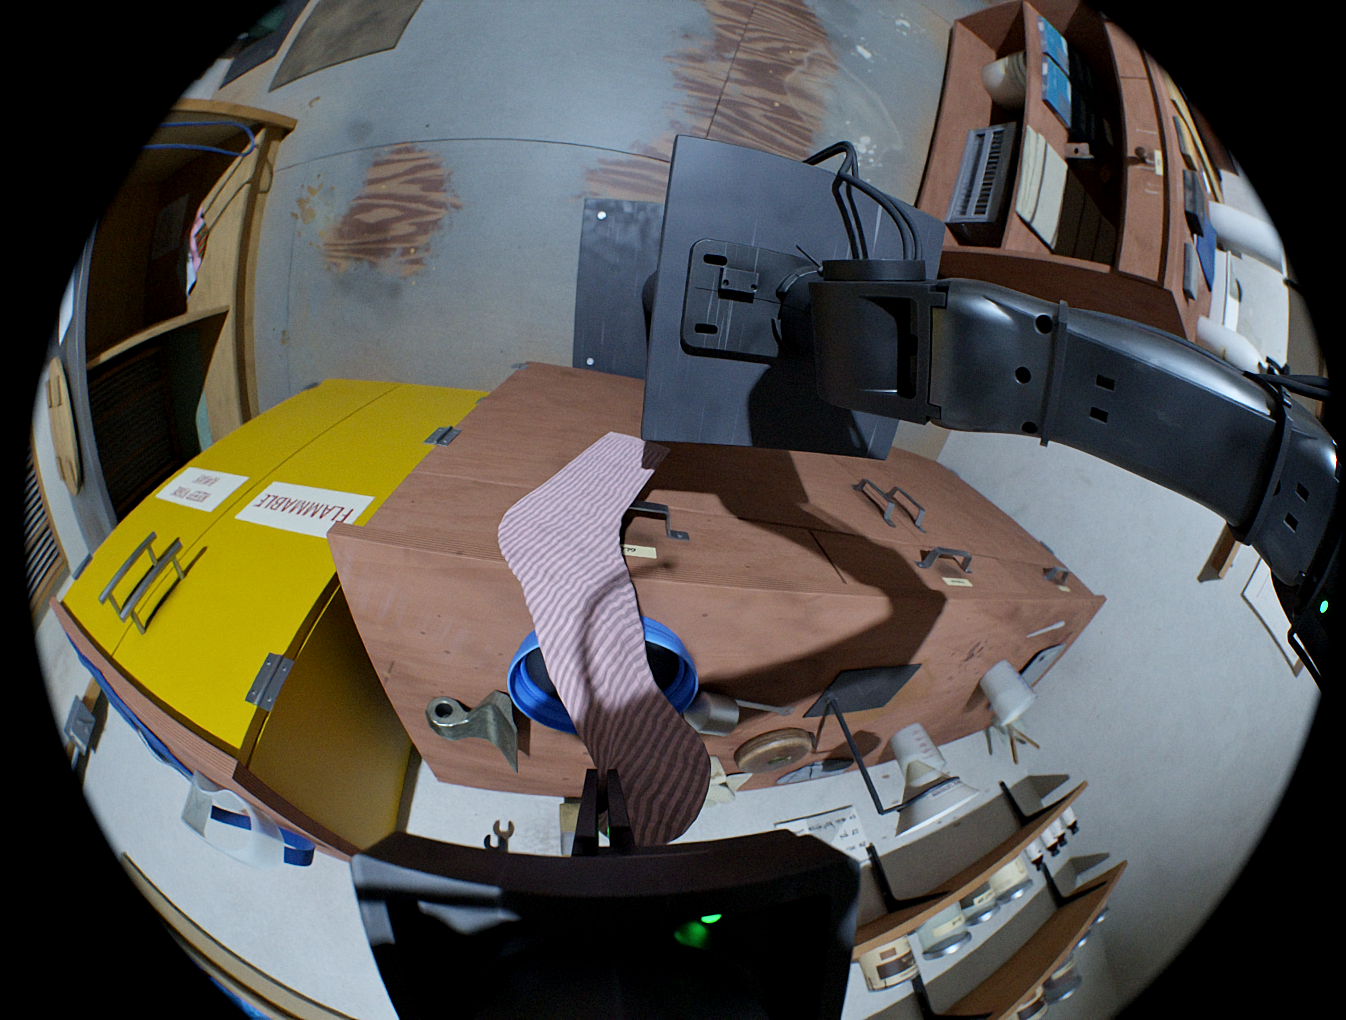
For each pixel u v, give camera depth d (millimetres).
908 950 288
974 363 110
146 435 445
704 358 266
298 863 157
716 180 196
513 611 313
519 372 817
